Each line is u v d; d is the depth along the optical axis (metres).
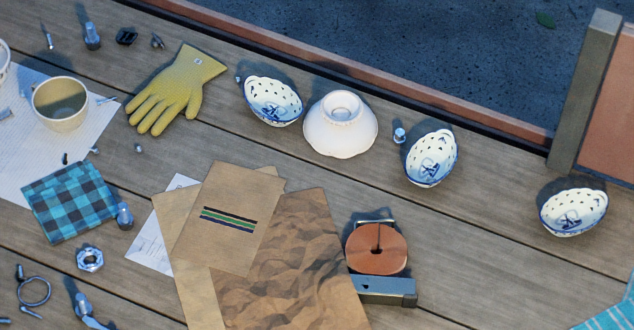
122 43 2.578
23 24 2.614
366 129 2.427
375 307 2.241
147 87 2.496
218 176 2.396
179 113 2.495
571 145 2.339
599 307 2.249
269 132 2.462
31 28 2.608
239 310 2.230
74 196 2.362
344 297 2.209
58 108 2.472
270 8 3.610
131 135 2.452
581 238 2.332
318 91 2.524
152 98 2.479
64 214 2.338
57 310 2.227
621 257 2.310
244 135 2.458
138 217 2.343
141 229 2.327
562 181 2.406
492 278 2.280
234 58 2.570
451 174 2.411
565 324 2.228
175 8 2.690
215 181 2.389
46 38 2.593
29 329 2.204
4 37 2.592
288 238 2.318
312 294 2.232
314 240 2.316
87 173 2.393
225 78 2.539
